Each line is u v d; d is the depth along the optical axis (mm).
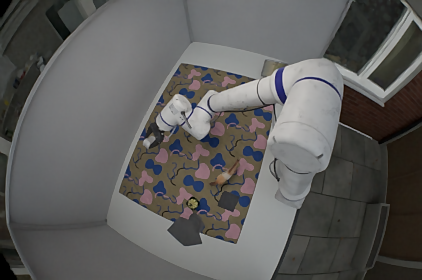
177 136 1088
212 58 1351
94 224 712
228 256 805
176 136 1088
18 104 796
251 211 909
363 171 1818
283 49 1217
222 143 1066
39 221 275
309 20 847
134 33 715
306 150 206
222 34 1283
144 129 1112
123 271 468
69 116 489
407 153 1208
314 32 922
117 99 805
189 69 1306
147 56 930
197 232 861
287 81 337
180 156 1038
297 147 215
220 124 1115
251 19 1043
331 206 1684
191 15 1143
